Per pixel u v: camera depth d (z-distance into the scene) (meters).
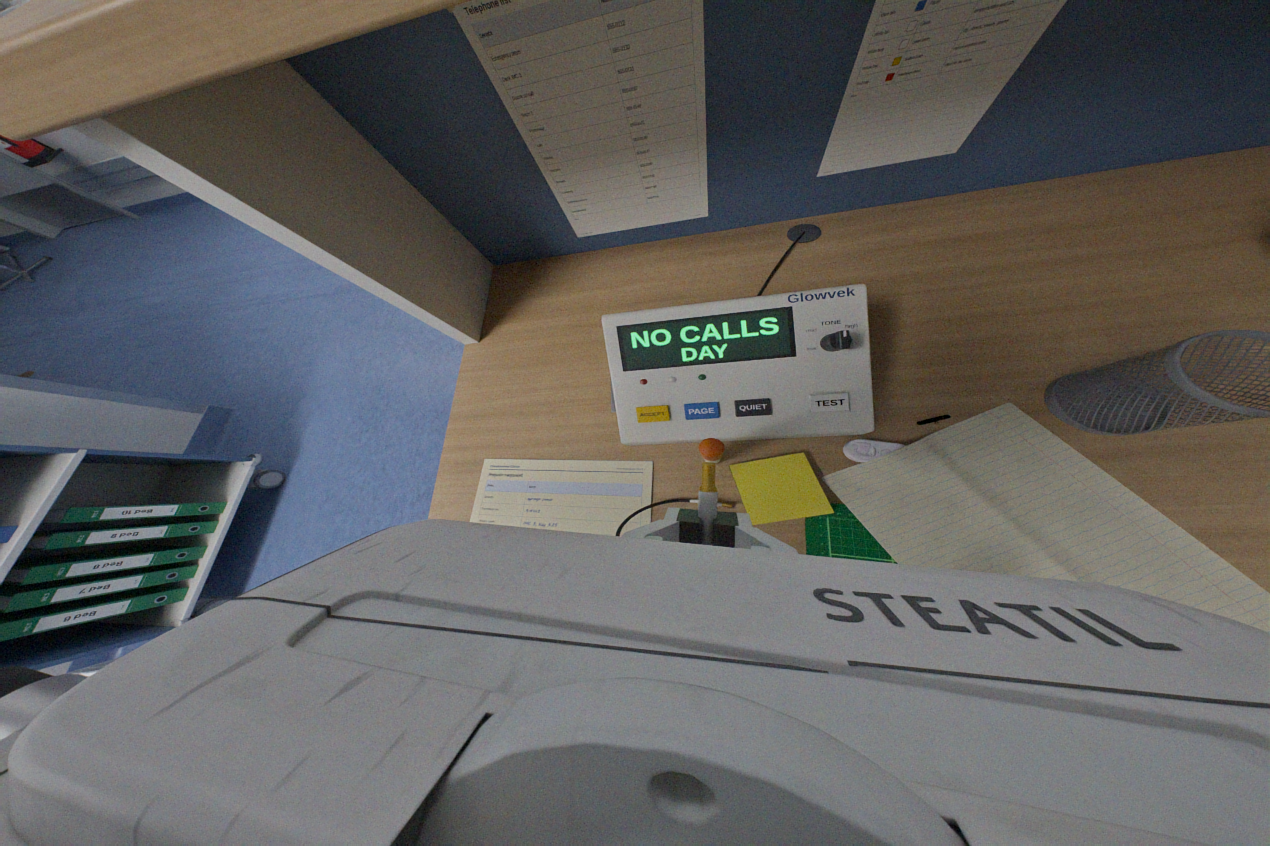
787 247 0.443
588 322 0.457
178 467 1.310
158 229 2.544
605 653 0.056
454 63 0.283
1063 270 0.361
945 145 0.364
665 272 0.466
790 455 0.329
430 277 0.405
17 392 1.079
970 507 0.291
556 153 0.361
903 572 0.077
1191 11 0.263
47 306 2.387
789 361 0.312
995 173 0.400
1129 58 0.292
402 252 0.369
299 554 1.220
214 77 0.156
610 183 0.399
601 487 0.361
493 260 0.529
